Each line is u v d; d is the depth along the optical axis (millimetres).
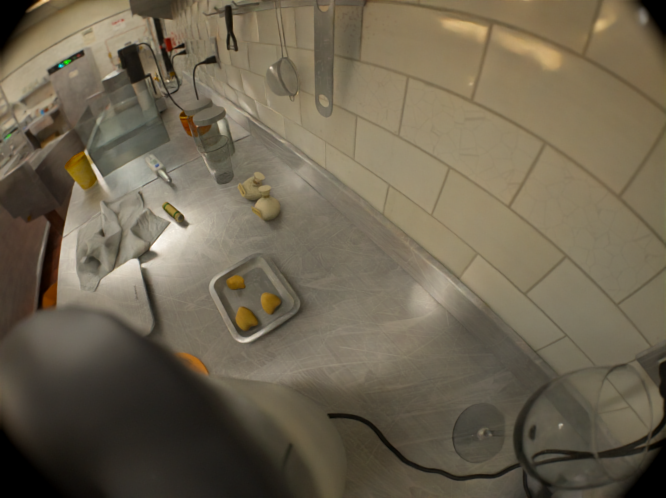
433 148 256
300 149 513
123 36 2556
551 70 118
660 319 98
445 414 259
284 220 464
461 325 338
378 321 345
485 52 153
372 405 272
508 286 255
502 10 117
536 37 112
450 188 265
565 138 137
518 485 178
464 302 312
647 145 81
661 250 92
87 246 355
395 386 287
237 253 415
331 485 95
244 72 538
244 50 477
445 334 330
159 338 311
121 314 310
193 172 568
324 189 482
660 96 57
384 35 216
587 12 69
